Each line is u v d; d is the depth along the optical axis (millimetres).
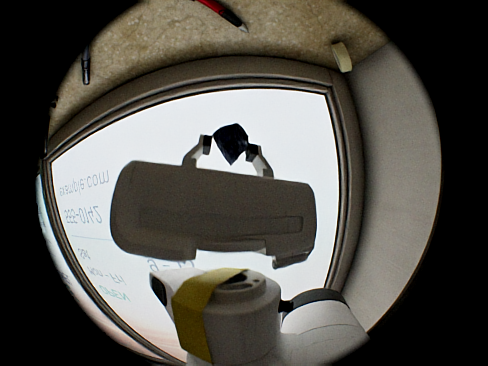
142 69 130
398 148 123
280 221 109
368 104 162
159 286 77
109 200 179
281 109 205
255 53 160
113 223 56
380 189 175
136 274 199
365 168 212
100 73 86
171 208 82
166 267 206
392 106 111
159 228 75
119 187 68
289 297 255
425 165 73
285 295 251
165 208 80
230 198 100
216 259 216
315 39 112
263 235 96
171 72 151
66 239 149
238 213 97
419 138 77
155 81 149
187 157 109
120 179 71
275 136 208
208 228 87
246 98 196
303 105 209
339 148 217
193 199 90
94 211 173
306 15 71
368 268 183
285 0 54
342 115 197
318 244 243
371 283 159
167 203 82
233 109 196
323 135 219
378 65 98
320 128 217
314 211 124
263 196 110
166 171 90
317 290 115
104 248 182
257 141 205
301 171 219
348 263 240
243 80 177
